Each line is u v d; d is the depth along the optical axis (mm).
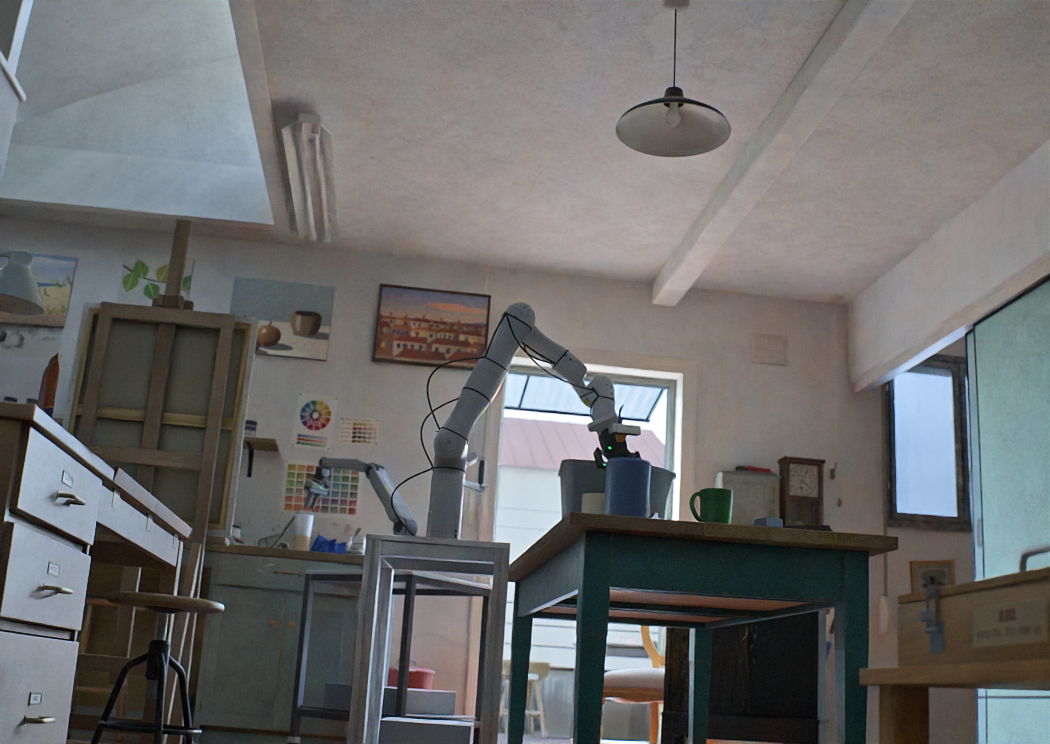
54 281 5964
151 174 5898
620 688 4734
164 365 4018
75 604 2276
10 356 5844
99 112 5963
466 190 5414
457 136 4885
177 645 3593
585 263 6238
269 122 4820
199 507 3875
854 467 6344
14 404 1876
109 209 5838
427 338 6164
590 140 4847
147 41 5713
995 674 1156
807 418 6383
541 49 4174
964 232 5218
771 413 6360
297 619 5008
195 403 4046
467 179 5296
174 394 4043
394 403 6073
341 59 4319
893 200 5209
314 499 5323
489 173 5220
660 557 2614
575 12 3927
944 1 3695
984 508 4976
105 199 5826
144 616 5549
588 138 4831
